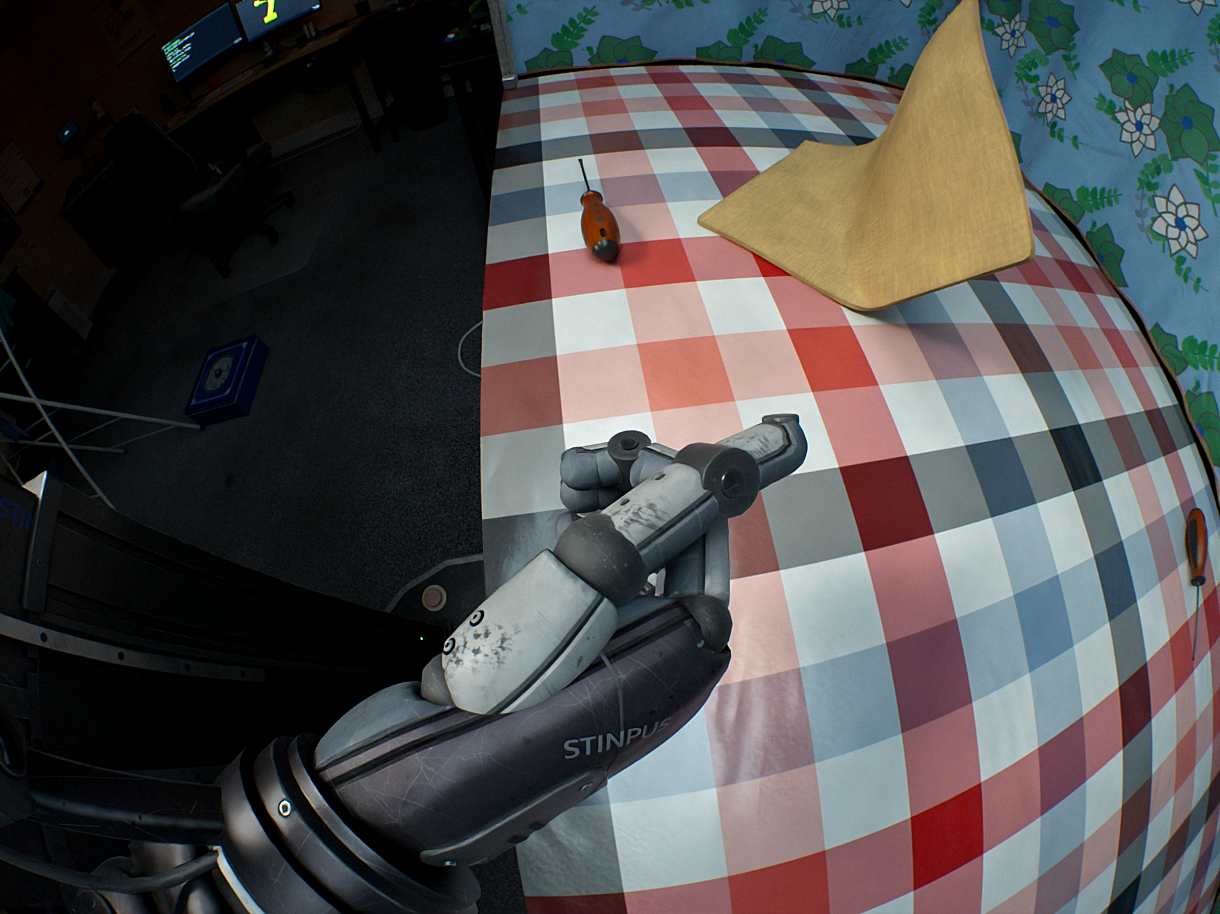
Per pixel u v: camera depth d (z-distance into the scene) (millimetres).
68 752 89
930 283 209
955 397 260
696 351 280
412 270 1474
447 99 2206
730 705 198
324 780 63
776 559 226
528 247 329
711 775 185
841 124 422
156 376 1422
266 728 271
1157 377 265
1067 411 252
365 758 65
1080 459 235
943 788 167
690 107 431
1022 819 147
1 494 89
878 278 262
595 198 321
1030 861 131
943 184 182
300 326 1415
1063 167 333
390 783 62
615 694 74
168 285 1732
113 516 177
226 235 1648
